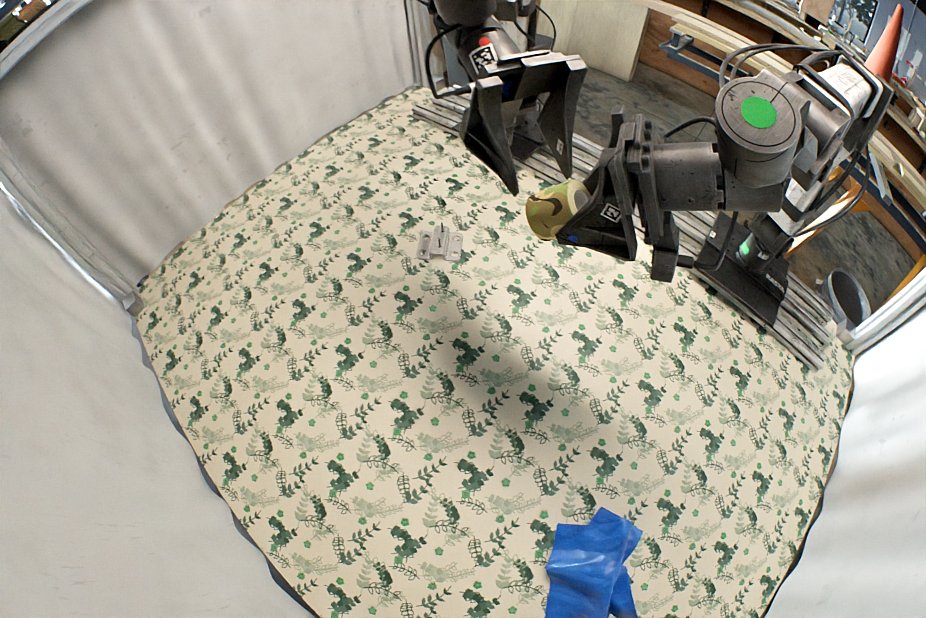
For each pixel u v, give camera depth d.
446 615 0.383
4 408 0.164
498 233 0.679
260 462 0.497
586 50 2.413
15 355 0.214
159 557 0.244
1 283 0.232
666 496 0.436
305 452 0.504
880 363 0.389
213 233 0.742
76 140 0.404
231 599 0.295
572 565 0.377
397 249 0.675
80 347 0.377
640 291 0.602
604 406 0.512
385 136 0.856
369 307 0.619
